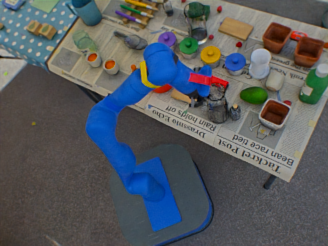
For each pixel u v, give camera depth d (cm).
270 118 112.0
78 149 206.5
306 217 160.9
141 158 162.1
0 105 235.9
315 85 98.9
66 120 217.2
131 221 151.1
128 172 111.2
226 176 177.9
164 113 123.1
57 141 212.5
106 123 90.4
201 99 98.4
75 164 202.8
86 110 216.5
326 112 178.5
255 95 110.3
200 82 83.6
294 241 158.1
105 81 135.4
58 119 219.1
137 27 142.6
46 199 198.2
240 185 174.3
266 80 118.5
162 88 123.1
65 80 230.6
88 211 188.9
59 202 195.4
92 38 146.3
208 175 180.5
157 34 138.5
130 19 141.7
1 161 216.8
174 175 154.7
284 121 102.4
